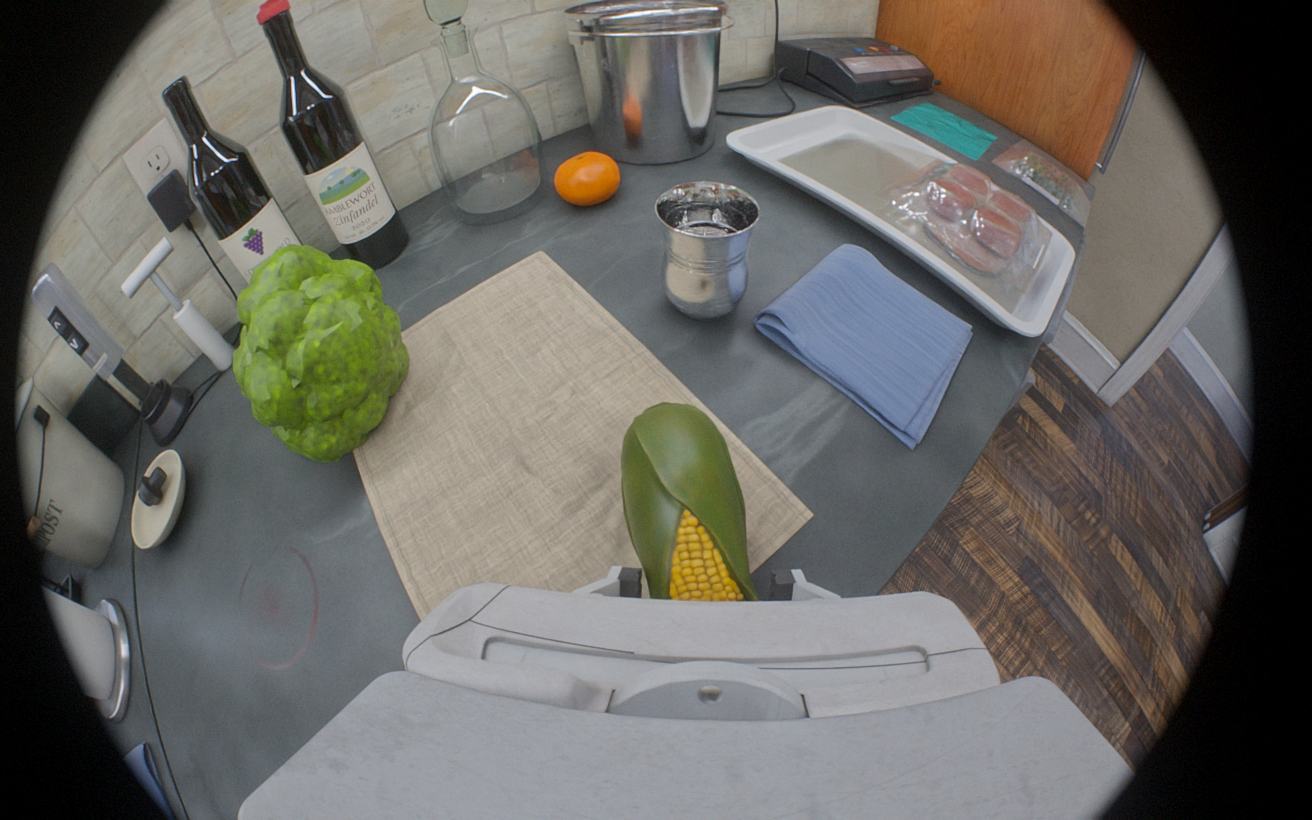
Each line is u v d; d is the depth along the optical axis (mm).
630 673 119
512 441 291
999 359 300
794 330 309
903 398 280
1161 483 960
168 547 257
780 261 374
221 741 168
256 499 283
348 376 241
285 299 207
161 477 273
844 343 310
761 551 242
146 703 167
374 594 241
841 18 657
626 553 248
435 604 237
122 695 156
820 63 581
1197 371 1141
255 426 325
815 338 312
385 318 275
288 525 269
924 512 242
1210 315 946
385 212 391
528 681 97
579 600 159
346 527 267
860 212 369
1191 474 924
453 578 245
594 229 418
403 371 310
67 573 204
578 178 403
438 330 358
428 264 417
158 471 270
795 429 283
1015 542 1012
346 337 233
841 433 279
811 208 419
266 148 324
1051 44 401
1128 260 880
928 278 355
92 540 224
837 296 331
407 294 394
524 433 294
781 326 311
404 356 309
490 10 374
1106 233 924
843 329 318
